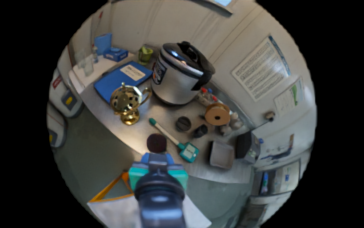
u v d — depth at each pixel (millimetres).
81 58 395
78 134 531
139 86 377
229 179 358
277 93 343
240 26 191
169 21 302
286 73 187
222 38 313
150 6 181
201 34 340
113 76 306
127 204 120
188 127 385
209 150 393
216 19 220
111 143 823
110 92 273
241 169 435
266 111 513
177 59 208
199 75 246
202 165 339
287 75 188
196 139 389
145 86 393
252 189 1462
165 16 268
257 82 403
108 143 798
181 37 392
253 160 423
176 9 213
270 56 212
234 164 425
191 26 310
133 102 200
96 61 315
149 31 380
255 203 784
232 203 1008
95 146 665
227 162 404
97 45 258
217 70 500
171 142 332
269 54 208
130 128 281
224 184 1229
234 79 491
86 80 259
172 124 370
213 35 319
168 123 364
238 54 346
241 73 428
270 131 627
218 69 491
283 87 273
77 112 568
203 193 1002
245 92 517
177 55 217
